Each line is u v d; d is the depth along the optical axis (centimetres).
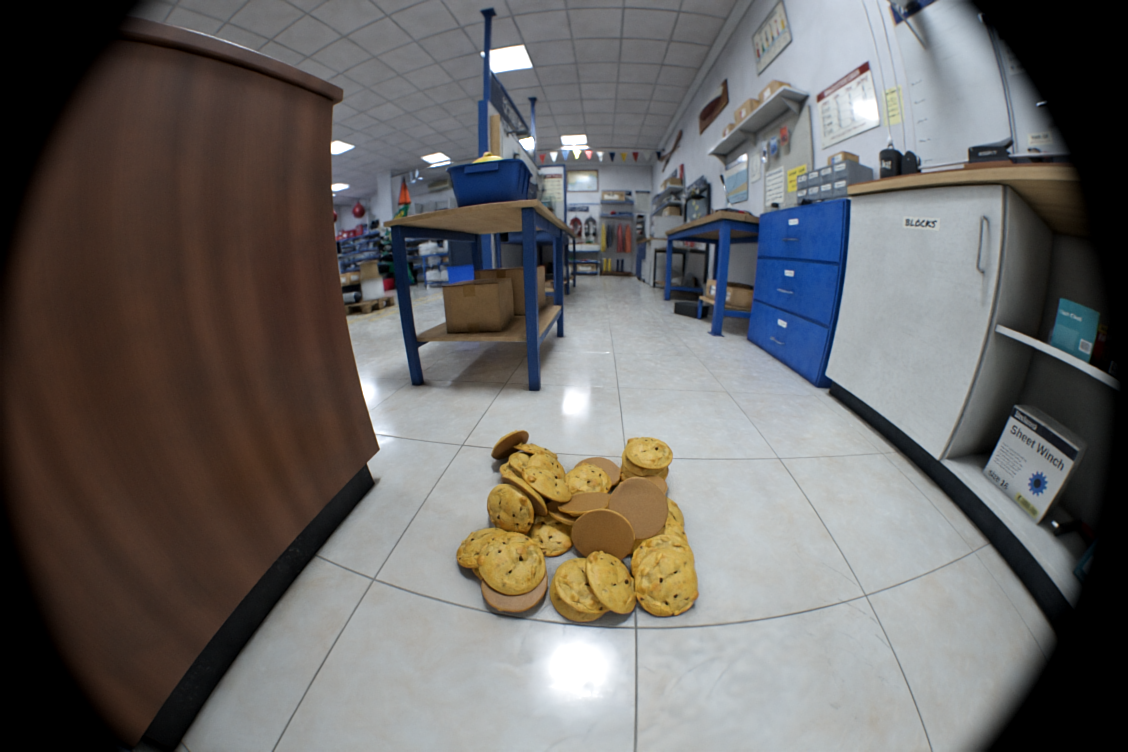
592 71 298.1
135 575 11.4
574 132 529.6
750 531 51.1
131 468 14.4
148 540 14.7
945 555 28.3
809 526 48.8
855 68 65.0
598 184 761.5
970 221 27.8
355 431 58.7
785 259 134.1
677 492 64.3
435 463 76.1
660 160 574.7
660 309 291.7
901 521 41.4
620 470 68.8
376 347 186.6
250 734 12.7
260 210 30.4
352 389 57.7
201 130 16.0
